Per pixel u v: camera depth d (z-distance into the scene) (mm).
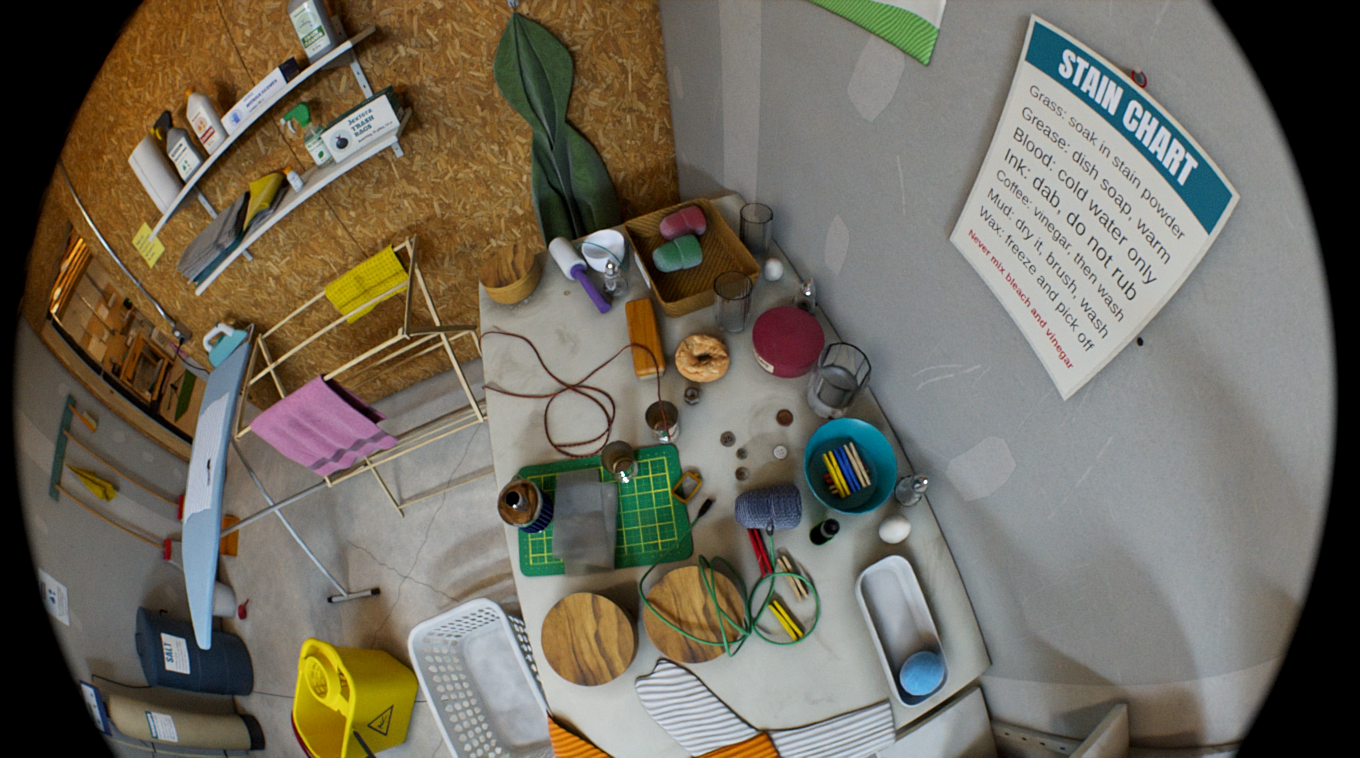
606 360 748
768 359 671
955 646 464
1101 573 240
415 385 1882
